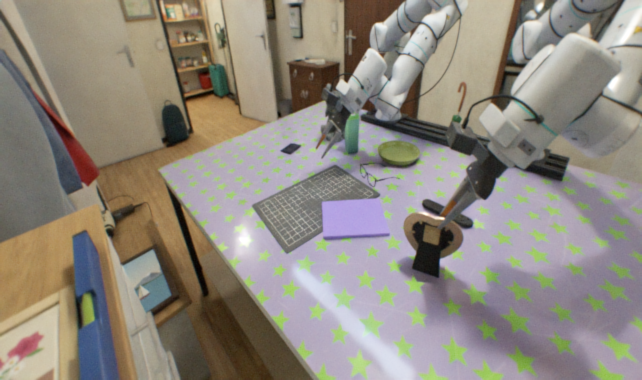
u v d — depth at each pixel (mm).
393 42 1334
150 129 3514
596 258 731
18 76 877
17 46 1173
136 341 501
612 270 698
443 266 744
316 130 1599
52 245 544
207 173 1265
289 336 616
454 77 2154
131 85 3242
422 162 1211
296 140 1502
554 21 833
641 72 499
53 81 2821
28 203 668
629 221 833
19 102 660
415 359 560
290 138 1530
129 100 3277
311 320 644
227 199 1080
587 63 428
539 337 578
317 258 799
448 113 2282
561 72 451
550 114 469
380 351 577
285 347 1180
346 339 602
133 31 3245
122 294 556
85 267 414
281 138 1539
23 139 662
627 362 529
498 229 844
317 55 3283
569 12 780
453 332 599
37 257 519
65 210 756
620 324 588
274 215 971
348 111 1047
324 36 3095
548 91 465
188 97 5783
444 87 2239
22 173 660
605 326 587
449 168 1155
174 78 3699
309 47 3347
